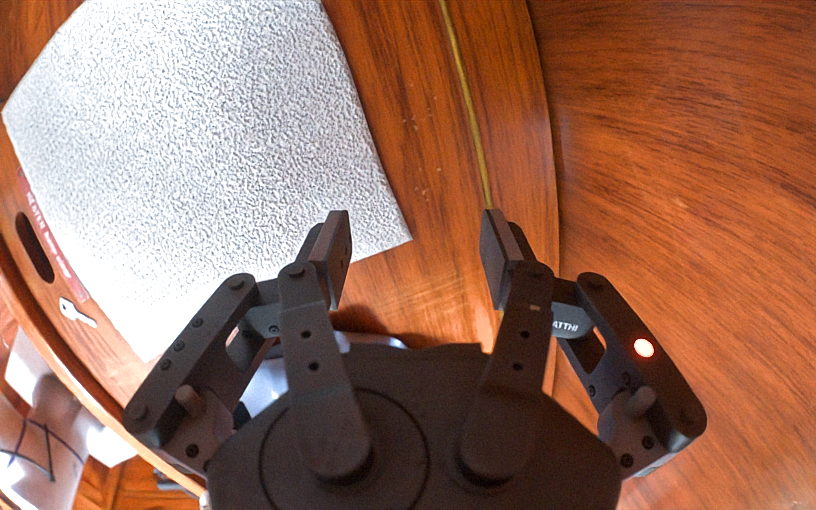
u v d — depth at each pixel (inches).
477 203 10.02
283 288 3.47
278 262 9.21
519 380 2.22
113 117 6.18
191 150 7.31
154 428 1.97
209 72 6.51
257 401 9.28
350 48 7.27
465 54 7.89
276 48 6.71
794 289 2.73
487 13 7.42
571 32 6.64
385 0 6.83
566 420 2.11
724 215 4.33
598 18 5.50
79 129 5.89
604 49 5.89
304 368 2.38
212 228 8.36
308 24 6.60
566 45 7.10
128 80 5.89
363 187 8.84
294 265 3.72
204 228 8.30
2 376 22.20
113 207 7.20
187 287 8.90
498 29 7.69
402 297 10.97
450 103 8.46
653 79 4.94
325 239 4.35
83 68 5.15
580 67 7.04
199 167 7.55
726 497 3.90
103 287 8.07
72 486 10.21
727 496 3.87
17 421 8.28
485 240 4.96
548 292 3.28
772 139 2.65
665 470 7.07
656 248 6.75
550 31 7.39
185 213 7.95
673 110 4.79
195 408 2.33
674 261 6.19
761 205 3.32
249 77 6.89
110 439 17.54
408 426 2.20
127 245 7.83
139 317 8.88
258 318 3.61
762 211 3.32
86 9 4.27
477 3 7.24
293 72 7.09
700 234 5.15
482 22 7.53
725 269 4.58
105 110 6.00
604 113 6.99
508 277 3.88
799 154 2.14
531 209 10.56
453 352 2.81
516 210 10.44
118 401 10.46
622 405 2.34
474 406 1.98
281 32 6.54
